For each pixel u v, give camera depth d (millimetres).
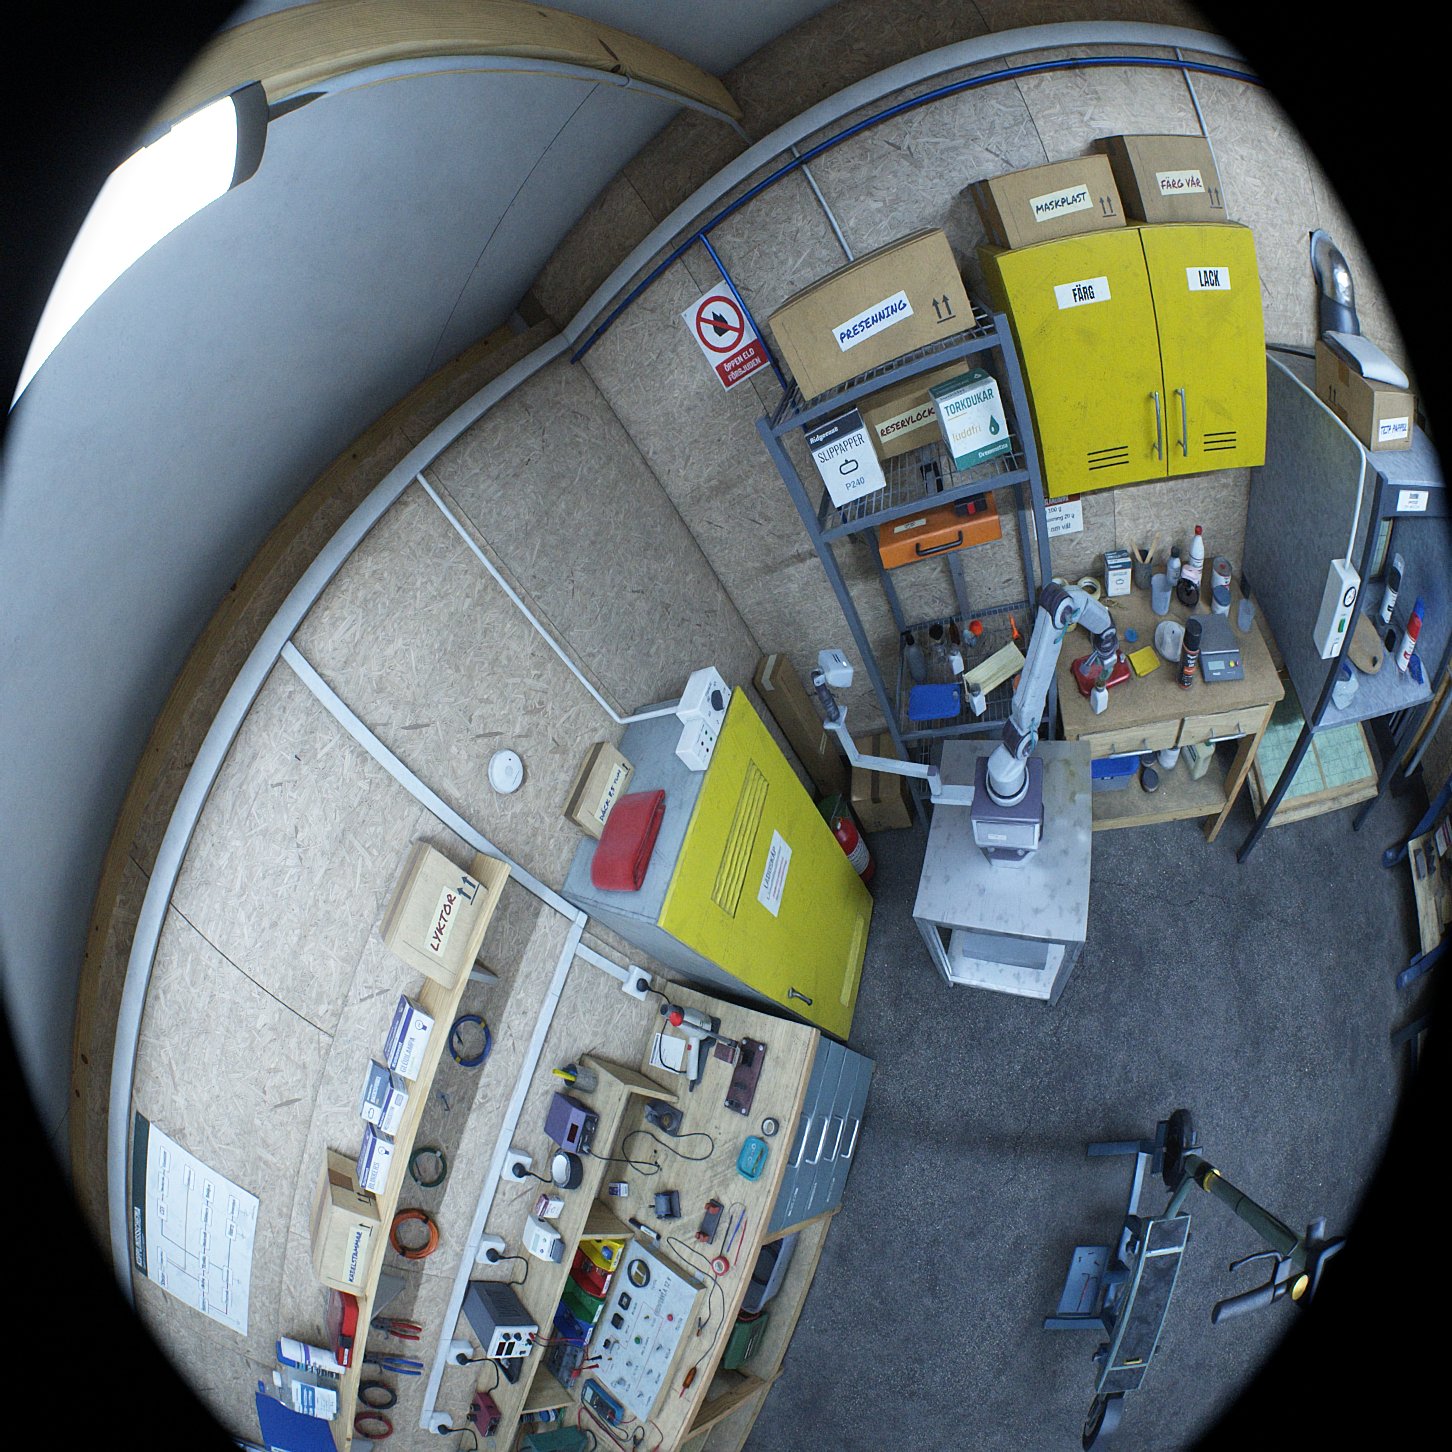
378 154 233
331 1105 585
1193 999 857
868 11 342
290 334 359
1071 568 1286
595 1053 1255
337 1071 626
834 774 2462
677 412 1510
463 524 1081
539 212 794
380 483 839
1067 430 794
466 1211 778
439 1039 708
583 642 1416
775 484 1604
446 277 715
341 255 341
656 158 832
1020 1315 643
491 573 1156
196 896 423
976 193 602
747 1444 694
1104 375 640
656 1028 1445
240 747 566
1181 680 832
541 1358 736
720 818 1157
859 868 2115
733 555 1923
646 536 1687
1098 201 373
